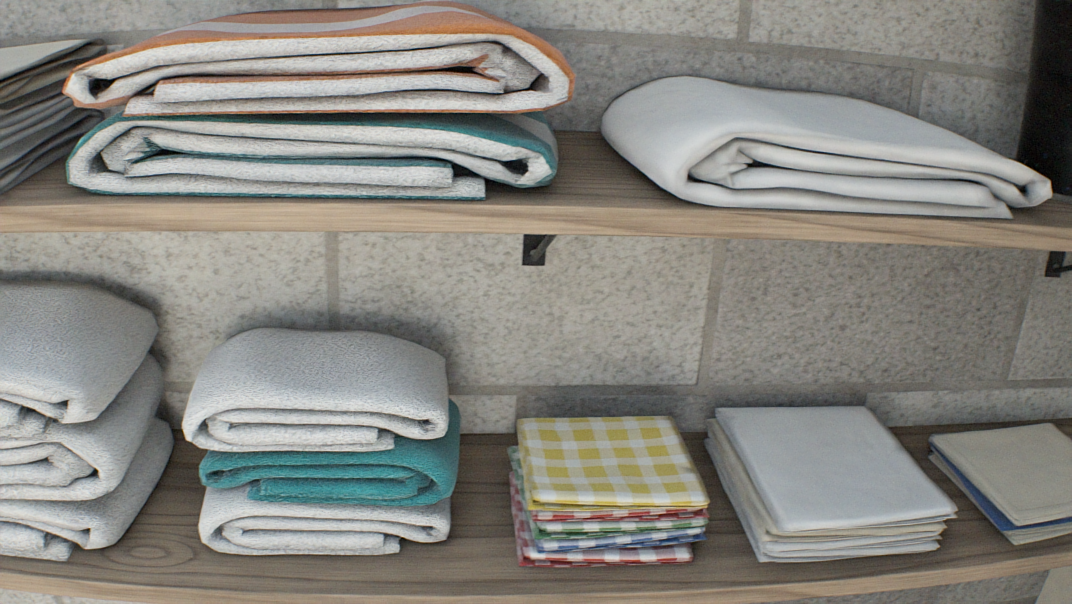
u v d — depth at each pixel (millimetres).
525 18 890
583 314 1020
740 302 1029
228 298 980
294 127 642
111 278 959
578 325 1024
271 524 818
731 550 865
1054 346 1092
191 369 1010
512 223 659
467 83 636
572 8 889
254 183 657
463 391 1047
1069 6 726
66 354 779
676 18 900
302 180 647
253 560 817
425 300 999
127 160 650
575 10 890
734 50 918
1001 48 932
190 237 949
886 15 911
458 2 878
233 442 785
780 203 682
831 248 1012
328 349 886
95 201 636
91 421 786
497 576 819
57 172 719
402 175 654
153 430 959
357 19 771
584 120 935
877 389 1092
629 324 1029
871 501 851
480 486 959
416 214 651
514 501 932
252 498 809
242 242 956
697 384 1068
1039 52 773
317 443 789
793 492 871
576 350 1036
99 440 772
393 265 980
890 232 685
